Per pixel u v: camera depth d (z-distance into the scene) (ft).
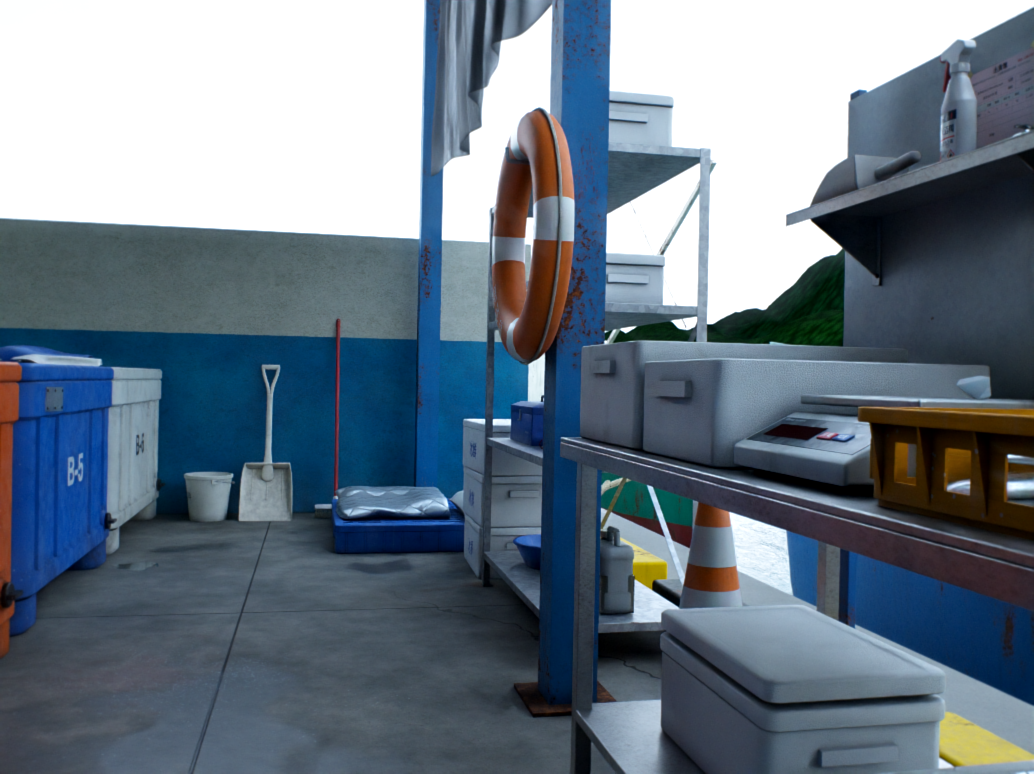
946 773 4.183
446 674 9.650
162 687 9.042
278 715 8.371
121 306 20.081
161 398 20.271
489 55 13.320
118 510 15.864
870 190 5.979
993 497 2.708
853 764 5.090
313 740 7.812
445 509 17.054
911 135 6.643
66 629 10.993
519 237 9.579
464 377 21.654
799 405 4.634
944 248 6.271
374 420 21.233
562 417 8.688
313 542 17.178
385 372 21.274
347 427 21.109
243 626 11.320
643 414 5.717
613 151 9.889
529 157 8.124
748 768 5.131
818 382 4.654
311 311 20.918
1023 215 5.564
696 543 7.954
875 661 5.401
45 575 11.330
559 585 8.698
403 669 9.785
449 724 8.247
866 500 3.426
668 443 5.168
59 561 11.951
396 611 12.221
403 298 21.342
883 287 6.947
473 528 14.955
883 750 5.084
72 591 12.906
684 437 4.946
